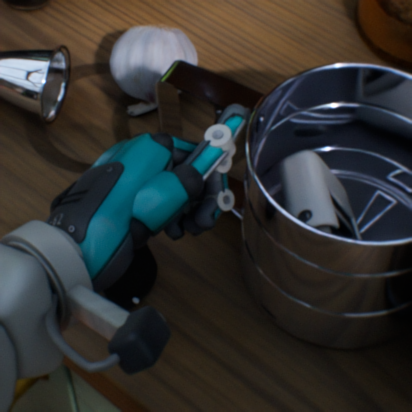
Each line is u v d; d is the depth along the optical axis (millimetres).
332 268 415
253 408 452
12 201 529
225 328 478
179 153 409
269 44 596
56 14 618
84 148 550
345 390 457
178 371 465
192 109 566
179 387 460
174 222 433
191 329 478
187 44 548
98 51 597
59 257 368
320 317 449
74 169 541
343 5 615
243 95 448
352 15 610
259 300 476
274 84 576
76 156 547
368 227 498
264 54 591
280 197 512
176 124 495
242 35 601
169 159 403
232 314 483
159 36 535
